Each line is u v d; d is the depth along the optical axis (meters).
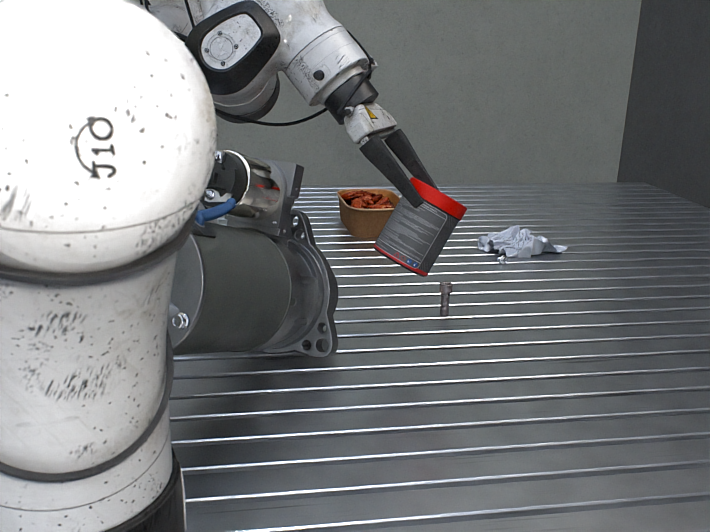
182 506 0.402
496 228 1.431
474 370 0.837
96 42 0.225
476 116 2.231
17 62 0.215
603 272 1.189
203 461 0.651
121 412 0.337
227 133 2.121
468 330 0.949
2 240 0.234
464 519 0.593
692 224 1.501
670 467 0.668
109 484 0.343
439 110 2.206
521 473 0.646
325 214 1.500
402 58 2.139
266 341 0.765
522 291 1.097
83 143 0.223
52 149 0.220
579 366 0.855
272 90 0.929
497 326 0.962
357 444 0.684
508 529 0.574
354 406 0.752
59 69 0.219
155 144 0.238
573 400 0.776
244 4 0.817
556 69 2.228
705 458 0.677
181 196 0.257
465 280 1.133
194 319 0.621
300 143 2.166
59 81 0.218
